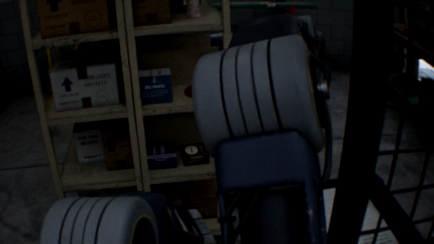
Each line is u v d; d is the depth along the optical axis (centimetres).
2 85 495.4
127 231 37.2
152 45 247.7
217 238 261.3
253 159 30.9
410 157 322.2
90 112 209.1
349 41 489.6
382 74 31.7
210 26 185.8
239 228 31.5
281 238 30.7
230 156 31.8
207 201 252.4
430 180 290.6
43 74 493.0
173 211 61.4
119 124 229.6
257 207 31.7
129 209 38.3
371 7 28.6
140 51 249.3
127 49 189.7
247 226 32.5
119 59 245.8
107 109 210.5
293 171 29.5
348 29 480.7
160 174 230.9
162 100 210.7
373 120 34.0
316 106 30.3
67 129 409.4
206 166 234.5
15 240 271.1
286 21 38.3
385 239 81.7
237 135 31.8
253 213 31.9
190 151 237.6
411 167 309.1
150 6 185.8
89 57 216.5
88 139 240.6
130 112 206.0
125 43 187.7
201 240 65.1
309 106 28.9
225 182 31.9
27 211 298.5
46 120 205.2
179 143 252.0
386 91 32.6
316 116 30.4
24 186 327.4
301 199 31.5
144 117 272.5
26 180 334.8
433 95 330.0
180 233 54.8
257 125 30.8
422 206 264.9
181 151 243.4
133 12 187.0
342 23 476.6
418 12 382.2
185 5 207.7
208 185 261.4
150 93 208.5
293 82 28.8
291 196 31.1
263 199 31.4
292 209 31.0
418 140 346.1
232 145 31.7
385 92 32.6
